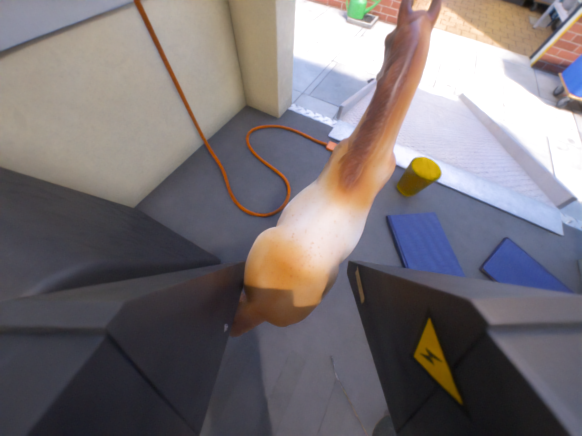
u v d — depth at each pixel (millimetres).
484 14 2960
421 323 51
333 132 611
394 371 66
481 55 2260
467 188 540
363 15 2386
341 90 1726
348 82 1794
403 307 60
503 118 1695
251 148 556
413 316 55
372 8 2310
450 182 546
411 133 710
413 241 449
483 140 870
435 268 423
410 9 87
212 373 75
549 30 2853
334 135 605
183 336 56
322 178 114
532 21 2966
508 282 418
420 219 478
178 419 53
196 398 63
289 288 95
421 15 83
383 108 86
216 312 79
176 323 53
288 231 100
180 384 54
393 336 67
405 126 755
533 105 1832
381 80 86
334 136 603
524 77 2083
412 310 56
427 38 83
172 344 51
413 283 55
